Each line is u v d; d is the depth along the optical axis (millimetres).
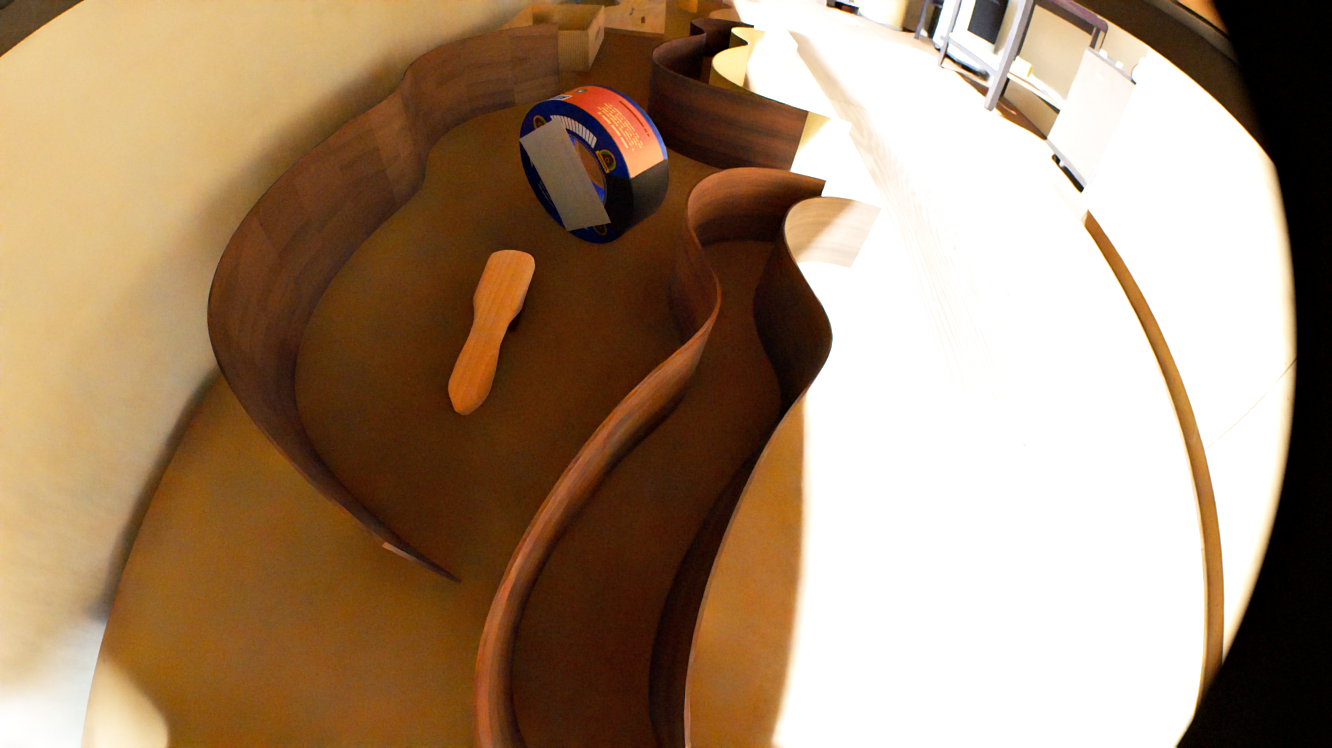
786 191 352
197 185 304
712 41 716
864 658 188
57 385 193
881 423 283
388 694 196
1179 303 305
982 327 499
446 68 494
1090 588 231
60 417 195
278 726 173
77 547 198
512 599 180
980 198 721
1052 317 503
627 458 284
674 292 337
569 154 342
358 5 426
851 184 471
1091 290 544
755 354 327
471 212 443
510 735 161
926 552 220
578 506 250
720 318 349
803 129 399
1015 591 275
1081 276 572
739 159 460
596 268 387
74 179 181
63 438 198
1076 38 734
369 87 508
